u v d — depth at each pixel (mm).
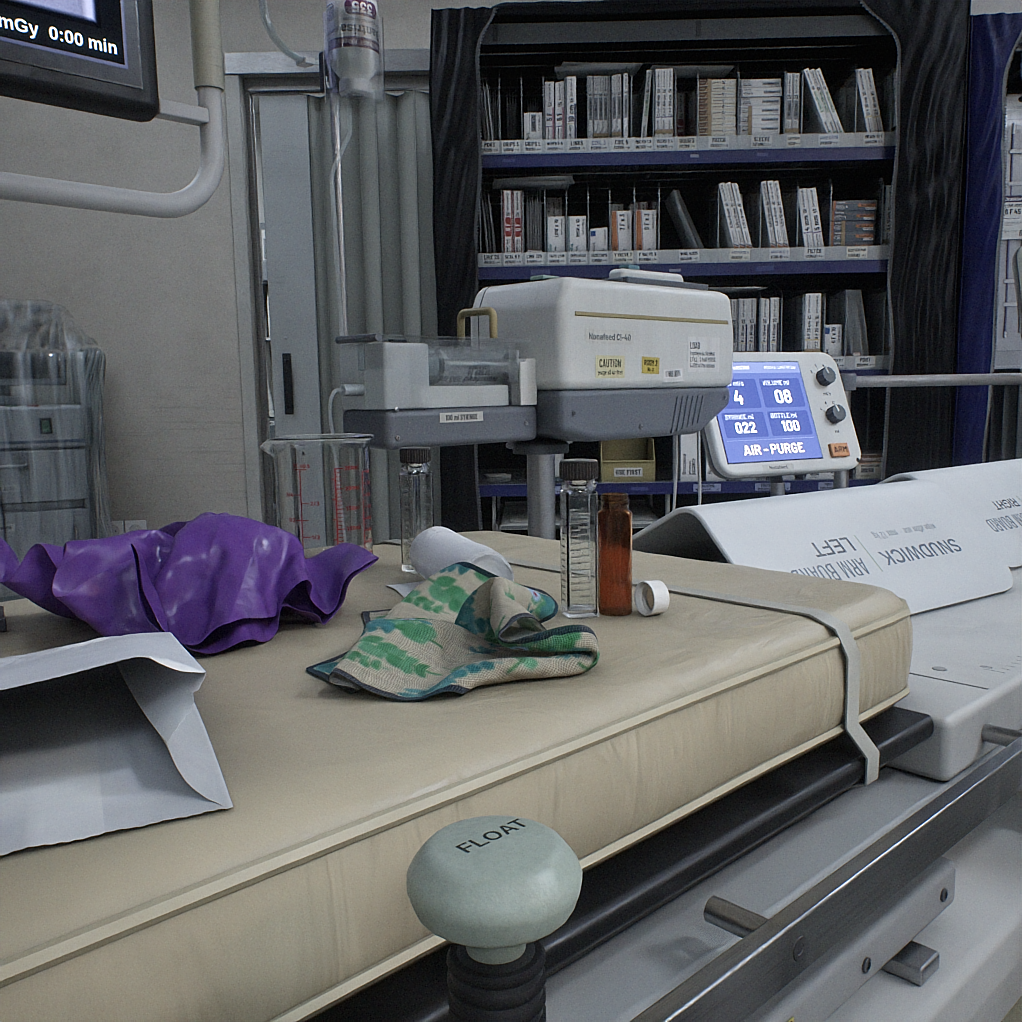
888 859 450
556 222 2956
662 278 1247
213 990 282
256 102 5425
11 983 245
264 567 531
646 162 2903
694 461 3043
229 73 3600
